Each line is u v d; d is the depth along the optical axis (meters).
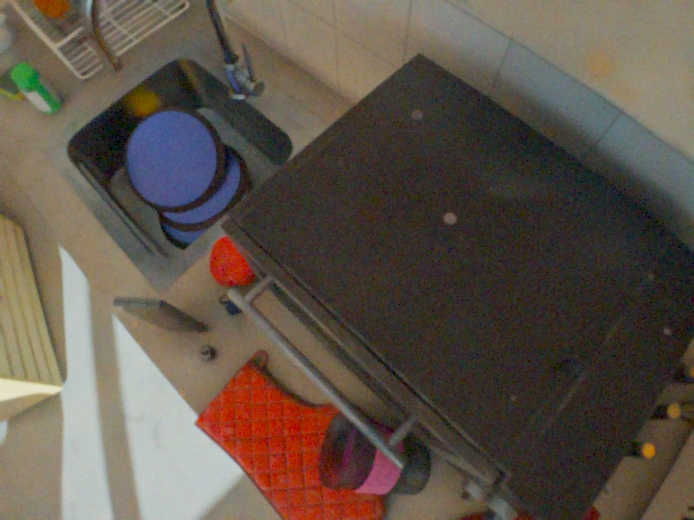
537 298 0.376
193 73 0.877
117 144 0.872
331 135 0.443
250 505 1.322
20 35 0.902
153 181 0.821
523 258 0.390
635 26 0.075
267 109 0.781
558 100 0.456
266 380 0.584
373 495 0.523
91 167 0.841
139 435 1.402
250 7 0.792
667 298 0.373
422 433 0.524
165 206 0.827
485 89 0.526
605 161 0.467
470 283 0.382
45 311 1.569
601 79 0.089
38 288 1.604
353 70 0.709
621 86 0.087
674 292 0.375
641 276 0.382
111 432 1.405
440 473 0.555
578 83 0.420
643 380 0.346
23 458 1.362
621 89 0.087
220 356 0.616
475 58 0.500
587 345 0.359
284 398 0.572
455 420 0.339
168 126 0.808
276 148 0.856
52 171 0.743
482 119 0.449
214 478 1.353
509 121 0.448
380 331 0.366
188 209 0.836
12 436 1.390
